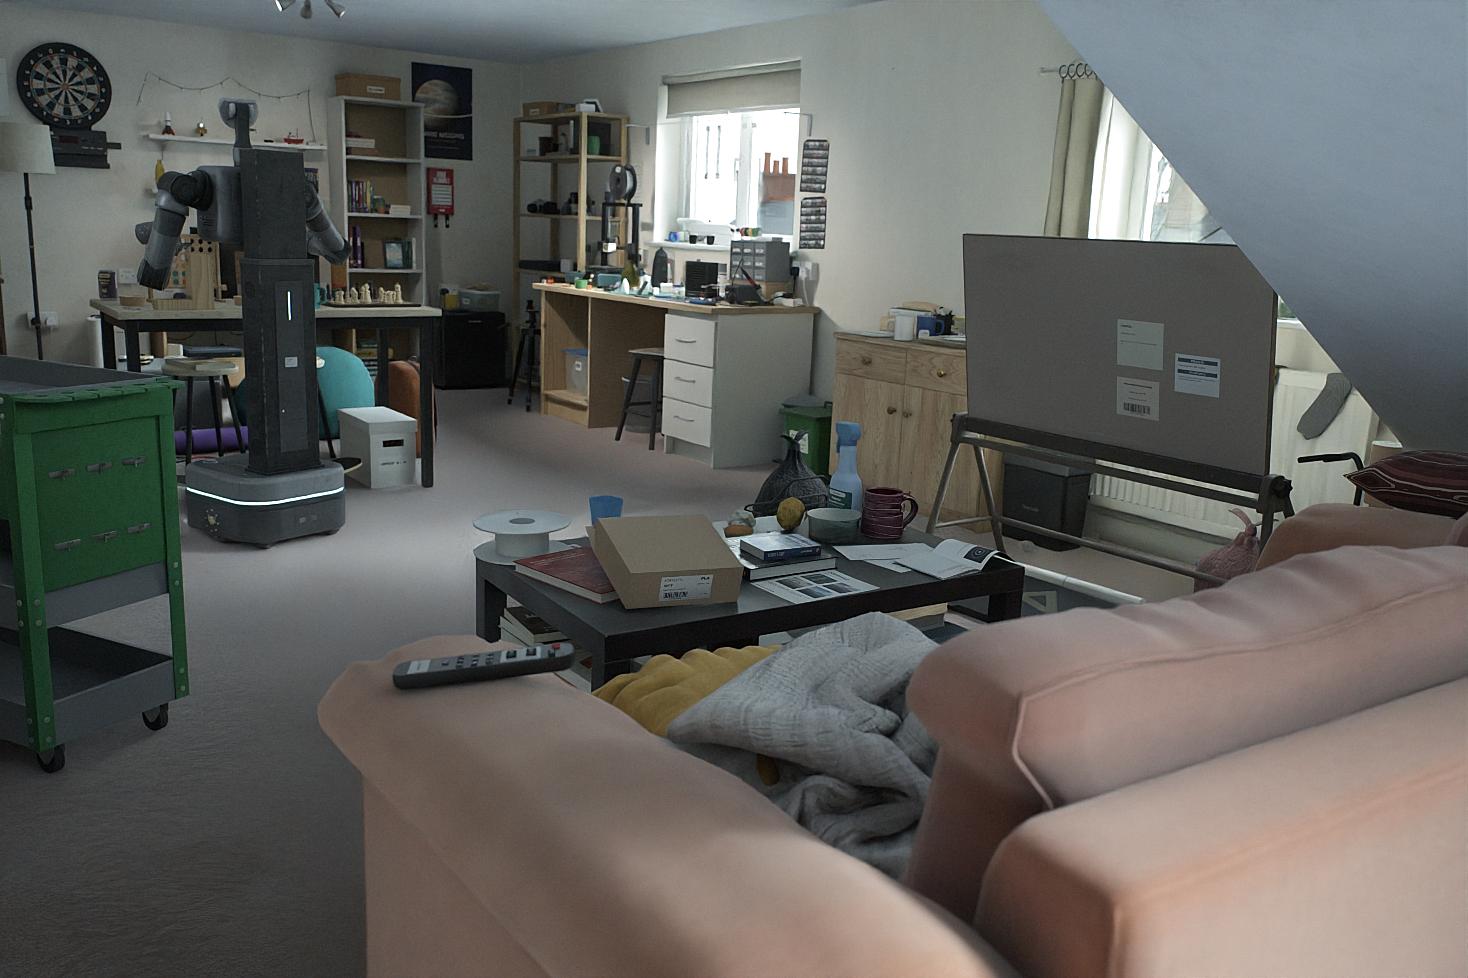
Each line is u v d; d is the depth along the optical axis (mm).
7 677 2719
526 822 958
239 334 7413
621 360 6717
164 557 2569
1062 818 827
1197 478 3296
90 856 2134
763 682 1379
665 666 1574
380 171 7774
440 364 7840
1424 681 1139
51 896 2008
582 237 7125
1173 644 927
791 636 2786
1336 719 1032
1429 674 1139
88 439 2372
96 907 1983
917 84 5260
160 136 6845
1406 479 2352
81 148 6772
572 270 7480
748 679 1385
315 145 7358
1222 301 3121
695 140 6981
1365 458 3758
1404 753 956
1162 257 3233
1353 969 901
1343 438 3799
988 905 822
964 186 5095
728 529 2661
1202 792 875
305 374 4114
